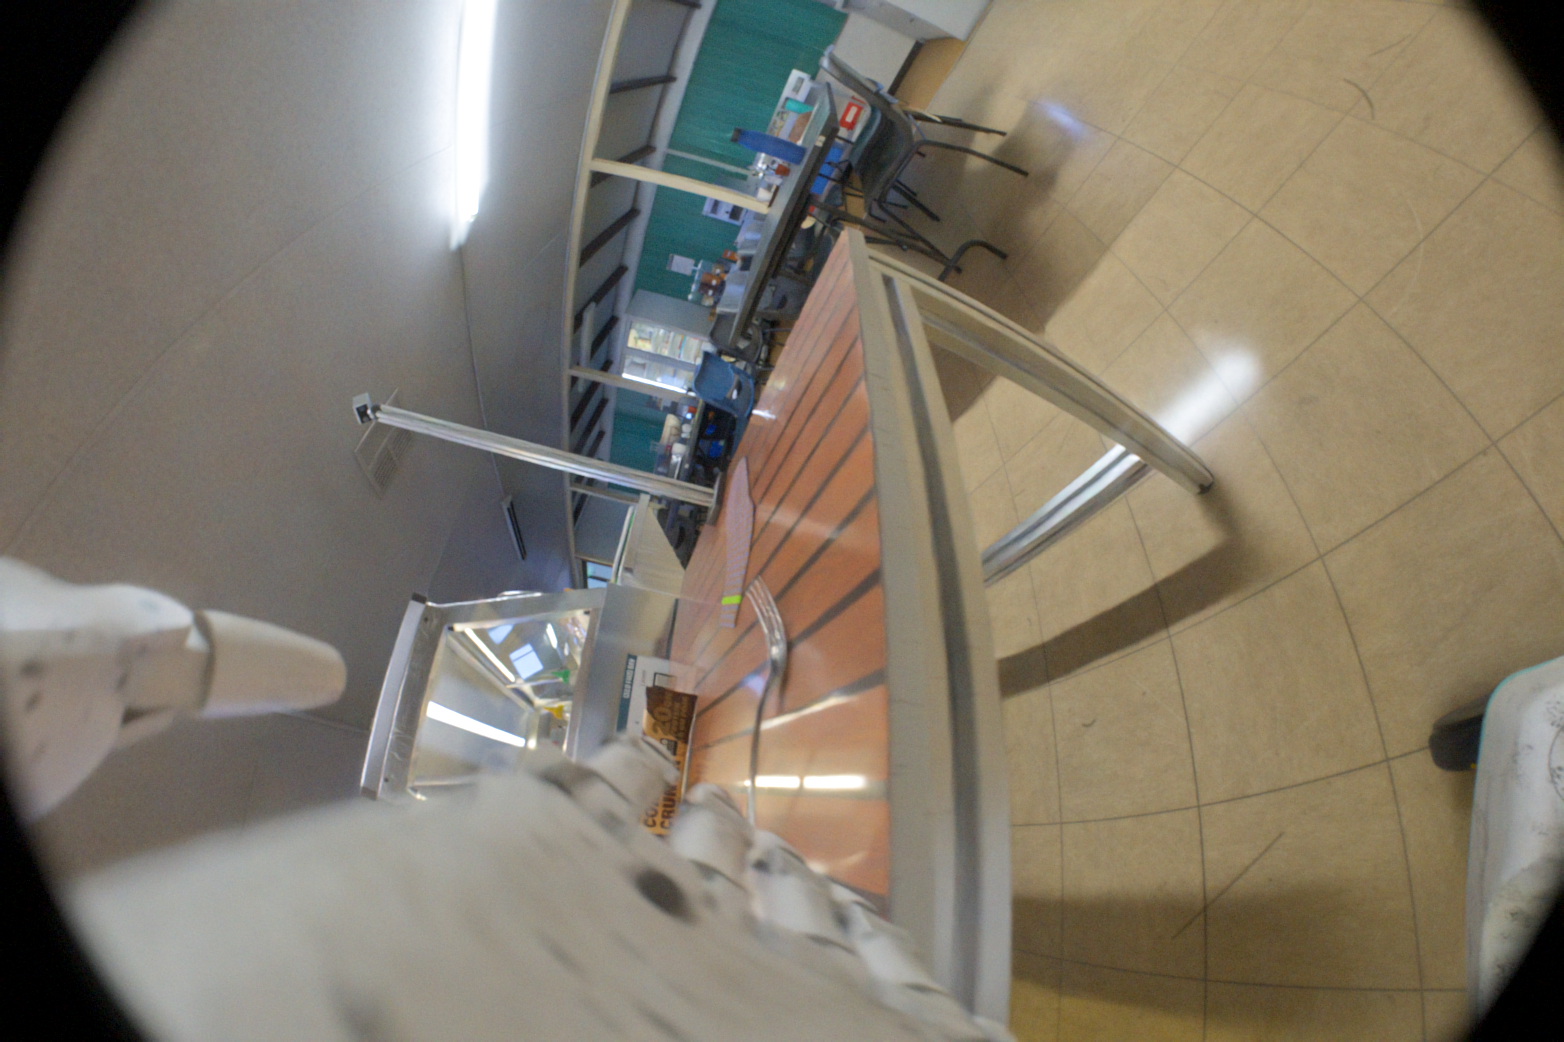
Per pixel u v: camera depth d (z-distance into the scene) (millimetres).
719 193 2975
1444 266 179
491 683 1336
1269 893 282
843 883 135
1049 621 904
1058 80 1052
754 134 1126
